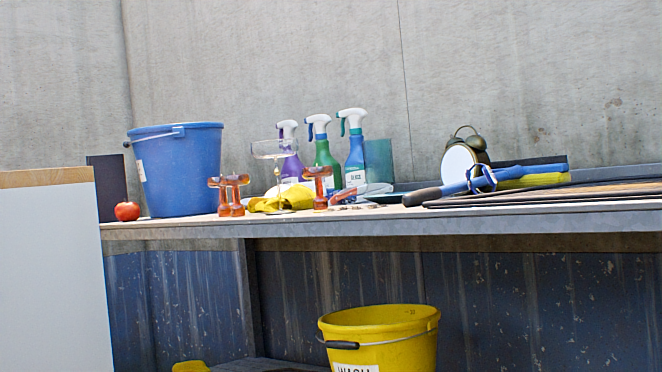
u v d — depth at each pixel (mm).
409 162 2336
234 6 2874
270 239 2832
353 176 2267
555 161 1825
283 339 2824
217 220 1874
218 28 2954
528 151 2044
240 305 2993
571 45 1933
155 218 2353
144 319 3443
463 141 1904
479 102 2141
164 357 3419
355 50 2457
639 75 1818
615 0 1845
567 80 1949
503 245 2122
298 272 2736
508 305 2126
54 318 1881
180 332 3311
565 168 1804
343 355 1861
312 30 2589
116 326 3359
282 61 2708
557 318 2022
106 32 3398
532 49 2011
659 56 1781
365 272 2503
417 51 2280
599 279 1930
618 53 1850
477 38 2129
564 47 1947
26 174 1852
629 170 1836
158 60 3266
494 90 2103
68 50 3286
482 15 2111
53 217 1895
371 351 1825
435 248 2291
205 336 3179
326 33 2543
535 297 2063
